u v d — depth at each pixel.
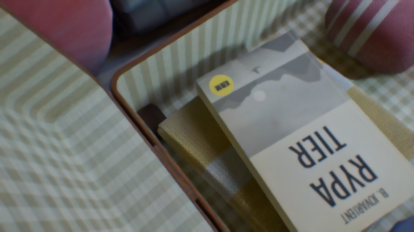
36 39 0.218
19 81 0.234
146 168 0.264
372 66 0.406
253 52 0.354
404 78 0.427
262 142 0.314
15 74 0.228
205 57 0.383
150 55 0.312
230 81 0.340
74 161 0.267
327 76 0.343
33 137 0.236
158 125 0.352
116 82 0.301
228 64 0.348
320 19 0.458
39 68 0.237
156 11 0.404
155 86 0.357
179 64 0.356
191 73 0.389
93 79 0.282
